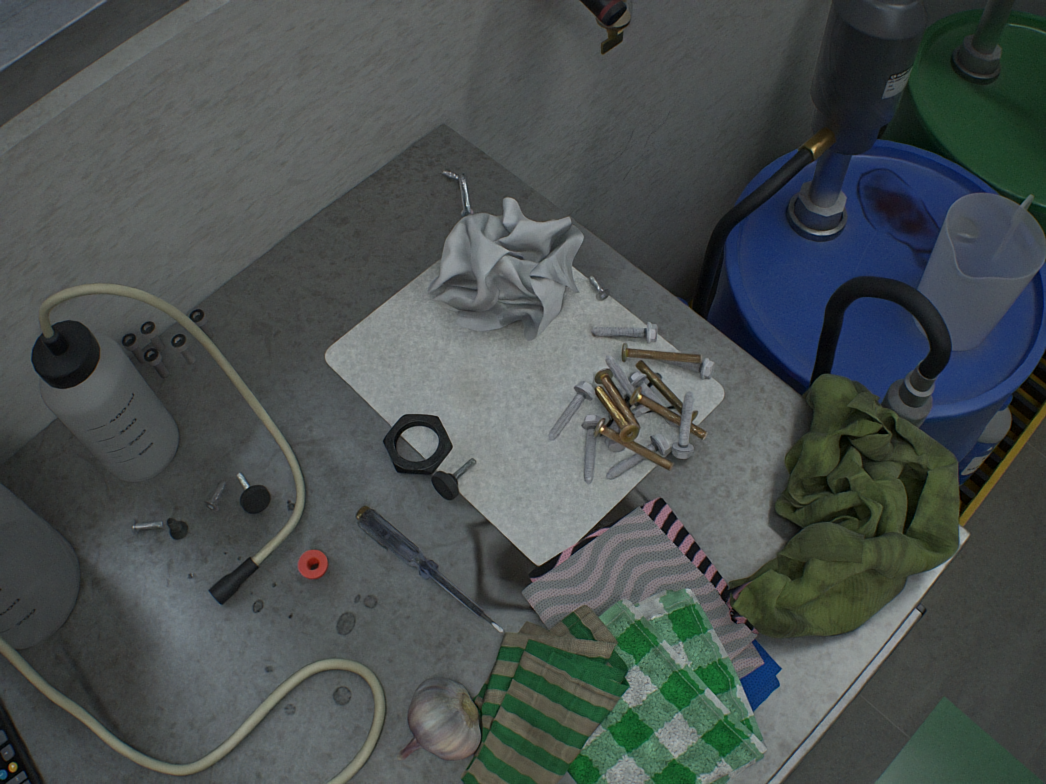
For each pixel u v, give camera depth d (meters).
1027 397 1.751
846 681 0.650
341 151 0.838
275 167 0.789
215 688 0.658
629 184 1.306
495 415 0.755
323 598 0.690
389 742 0.639
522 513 0.715
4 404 0.717
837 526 0.639
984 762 1.440
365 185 0.876
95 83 0.606
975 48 1.199
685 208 1.505
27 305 0.676
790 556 0.639
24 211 0.621
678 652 0.644
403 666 0.665
